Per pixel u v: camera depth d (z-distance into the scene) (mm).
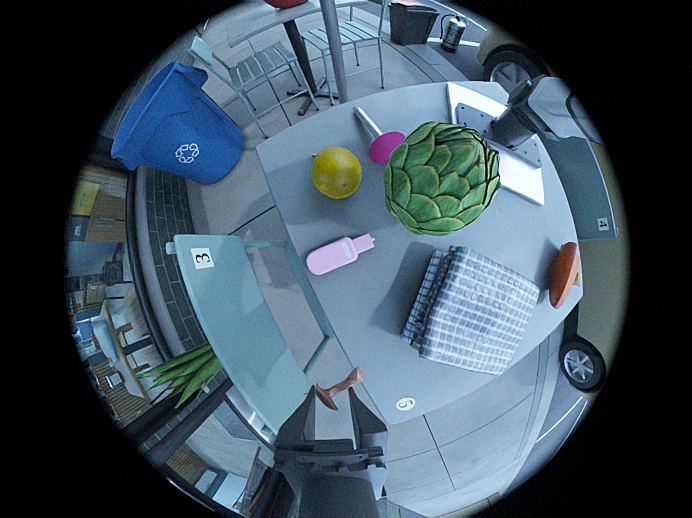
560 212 199
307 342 1037
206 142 685
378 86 896
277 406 228
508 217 216
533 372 897
